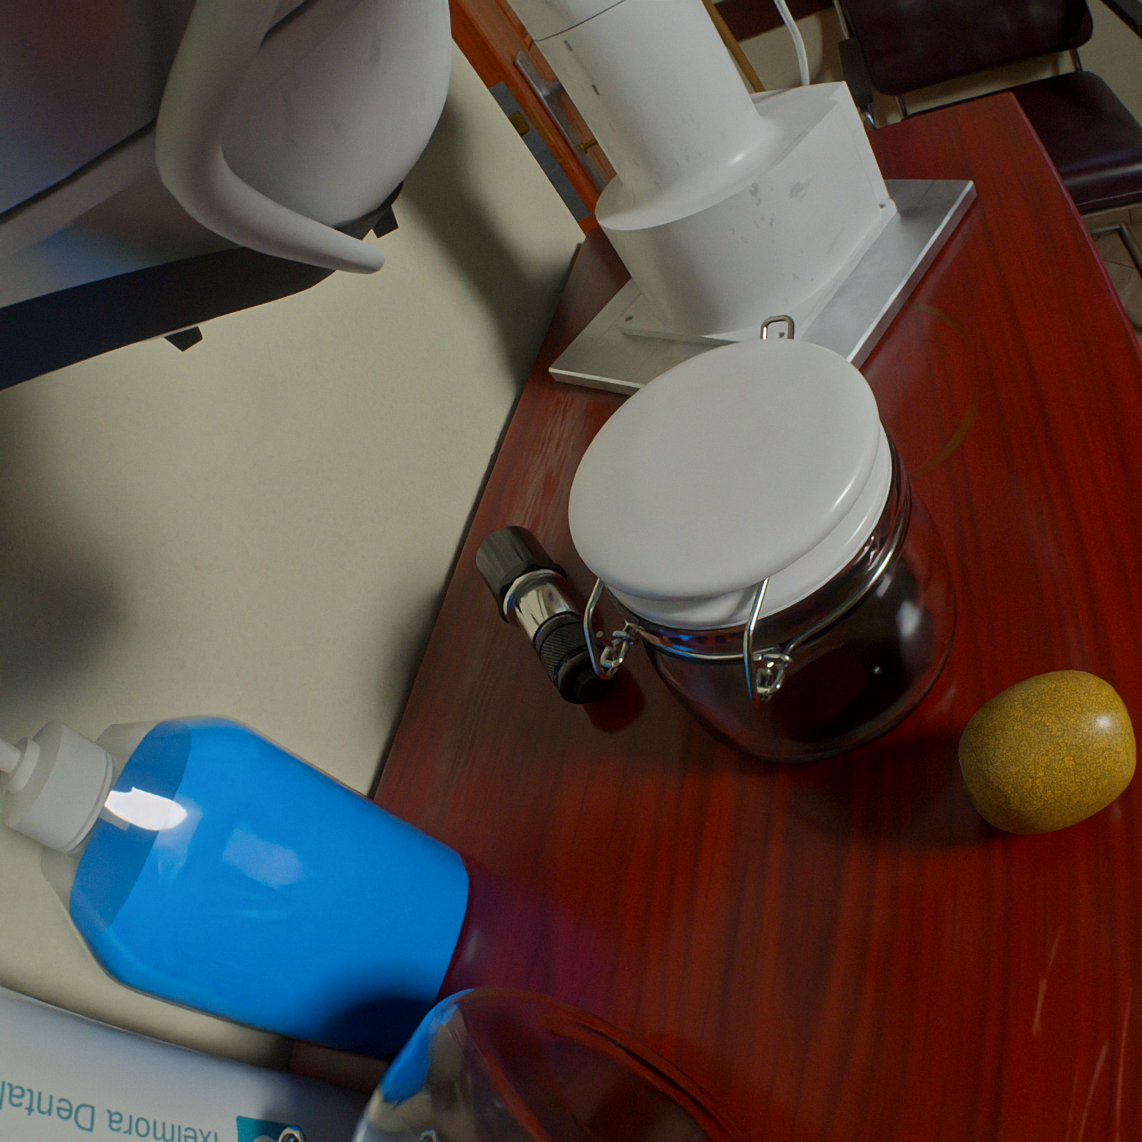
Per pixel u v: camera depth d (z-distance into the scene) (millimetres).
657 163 342
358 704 374
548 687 335
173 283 71
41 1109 137
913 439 306
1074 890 180
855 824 229
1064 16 1093
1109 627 216
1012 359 300
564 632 311
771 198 334
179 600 299
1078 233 319
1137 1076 141
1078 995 163
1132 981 156
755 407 206
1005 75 1341
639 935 245
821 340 355
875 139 469
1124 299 1397
